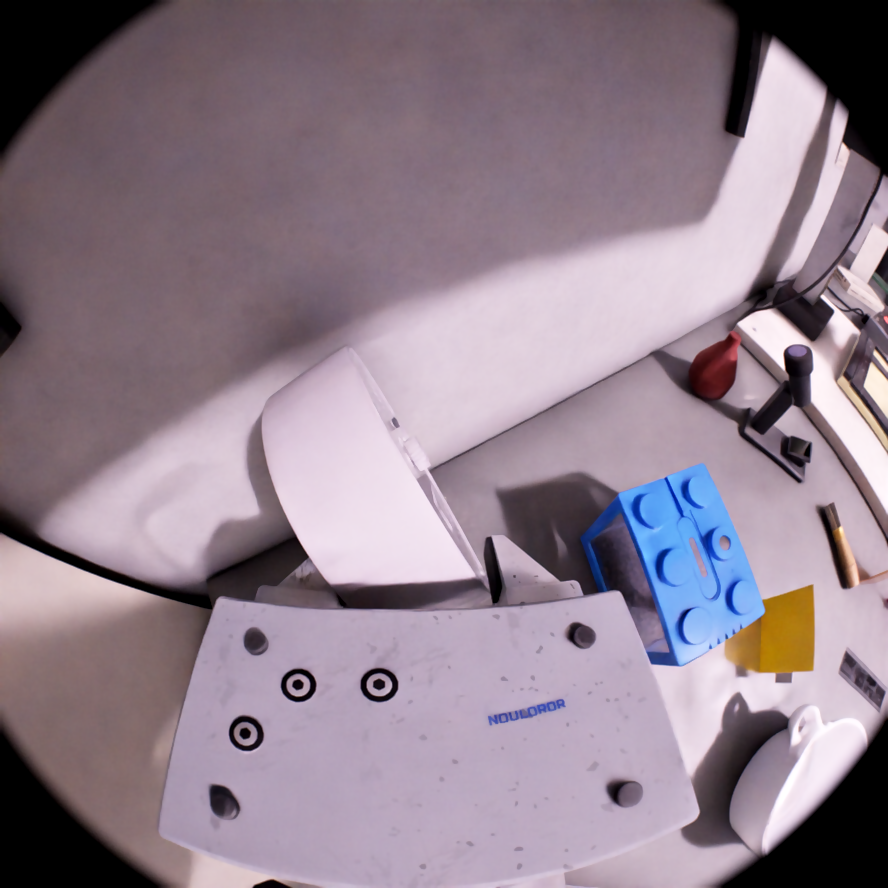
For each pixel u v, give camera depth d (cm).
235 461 21.2
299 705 5.7
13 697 5.4
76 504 15.3
